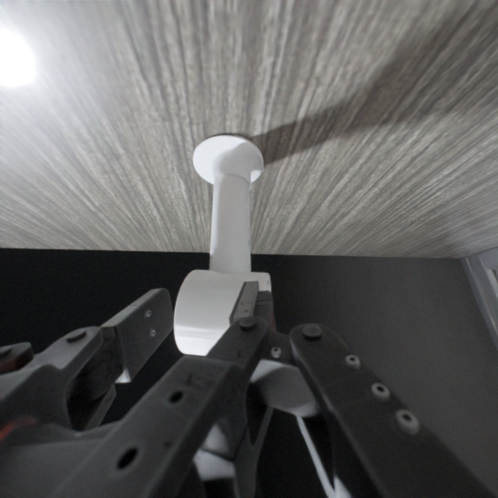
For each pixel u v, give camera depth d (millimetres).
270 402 62
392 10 124
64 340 72
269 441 3706
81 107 167
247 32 129
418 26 131
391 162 229
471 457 723
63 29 128
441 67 151
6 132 187
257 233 374
